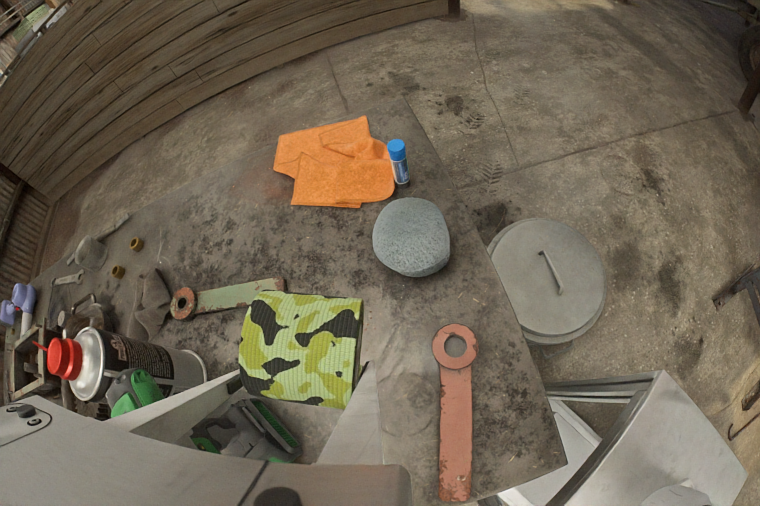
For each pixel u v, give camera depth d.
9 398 0.526
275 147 0.618
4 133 1.478
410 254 0.373
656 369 0.928
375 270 0.460
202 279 0.522
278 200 0.555
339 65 2.113
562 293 0.719
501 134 1.550
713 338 0.872
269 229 0.532
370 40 2.197
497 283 0.414
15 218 1.950
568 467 0.710
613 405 0.931
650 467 0.283
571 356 1.056
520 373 0.360
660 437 0.298
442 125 1.654
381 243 0.388
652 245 1.132
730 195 1.074
